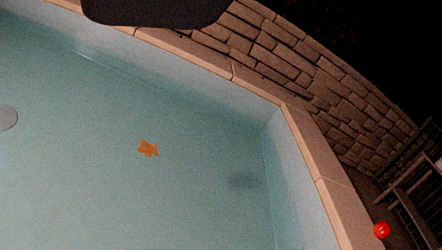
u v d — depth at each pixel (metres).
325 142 1.203
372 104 2.201
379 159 2.642
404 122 2.326
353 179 2.459
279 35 1.834
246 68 2.004
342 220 0.691
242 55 1.928
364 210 0.827
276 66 1.992
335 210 0.722
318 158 0.981
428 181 2.978
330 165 0.992
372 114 2.266
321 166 0.932
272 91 1.432
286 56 1.930
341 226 0.669
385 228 0.684
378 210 2.176
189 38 1.876
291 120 1.210
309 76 2.047
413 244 1.997
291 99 1.525
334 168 0.990
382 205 2.339
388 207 2.331
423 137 2.439
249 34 1.832
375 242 0.683
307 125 1.262
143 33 1.140
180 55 1.213
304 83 2.080
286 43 1.875
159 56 1.213
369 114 2.270
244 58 1.941
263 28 1.806
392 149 2.561
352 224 0.702
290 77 2.052
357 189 2.304
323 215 0.759
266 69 2.003
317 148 1.068
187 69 1.260
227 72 1.277
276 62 1.970
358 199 0.875
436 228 2.888
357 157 2.606
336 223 0.691
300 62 1.958
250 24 1.836
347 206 0.781
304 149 1.015
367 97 2.157
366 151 2.556
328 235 0.699
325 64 1.963
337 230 0.674
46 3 0.998
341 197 0.811
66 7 1.025
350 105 2.208
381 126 2.377
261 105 1.391
